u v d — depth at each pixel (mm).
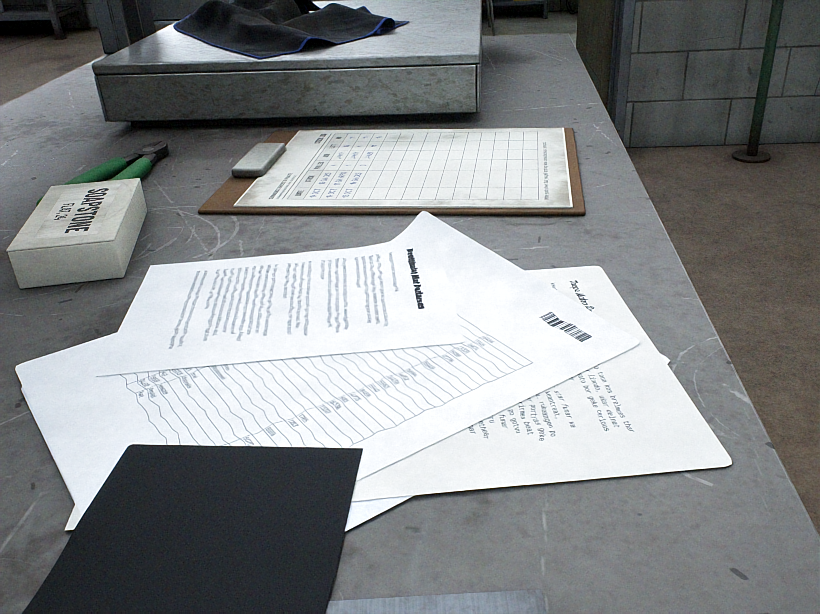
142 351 465
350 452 375
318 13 959
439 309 492
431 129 826
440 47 850
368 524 337
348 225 625
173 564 319
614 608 293
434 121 872
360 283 529
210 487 358
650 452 367
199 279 550
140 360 457
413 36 914
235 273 556
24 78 5390
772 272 2409
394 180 694
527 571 310
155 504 350
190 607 300
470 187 670
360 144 792
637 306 490
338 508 343
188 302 517
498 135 796
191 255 589
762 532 323
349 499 347
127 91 867
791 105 3369
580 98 926
